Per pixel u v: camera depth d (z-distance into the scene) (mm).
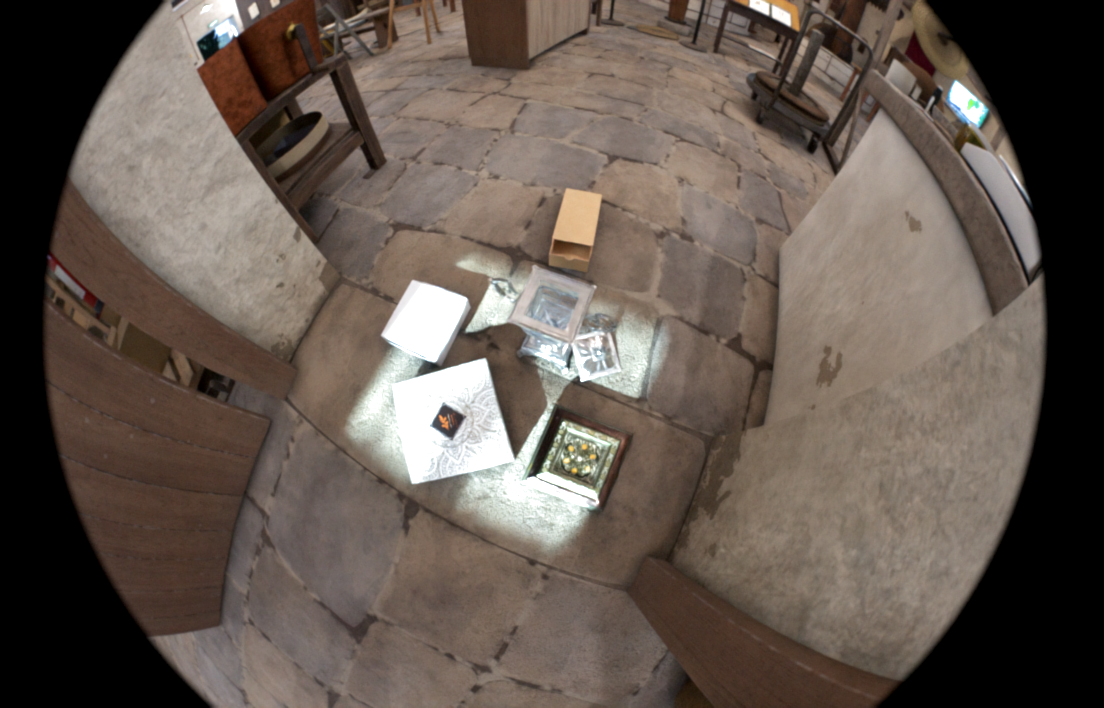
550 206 1026
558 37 1595
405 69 1679
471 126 1249
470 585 591
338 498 660
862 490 209
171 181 255
